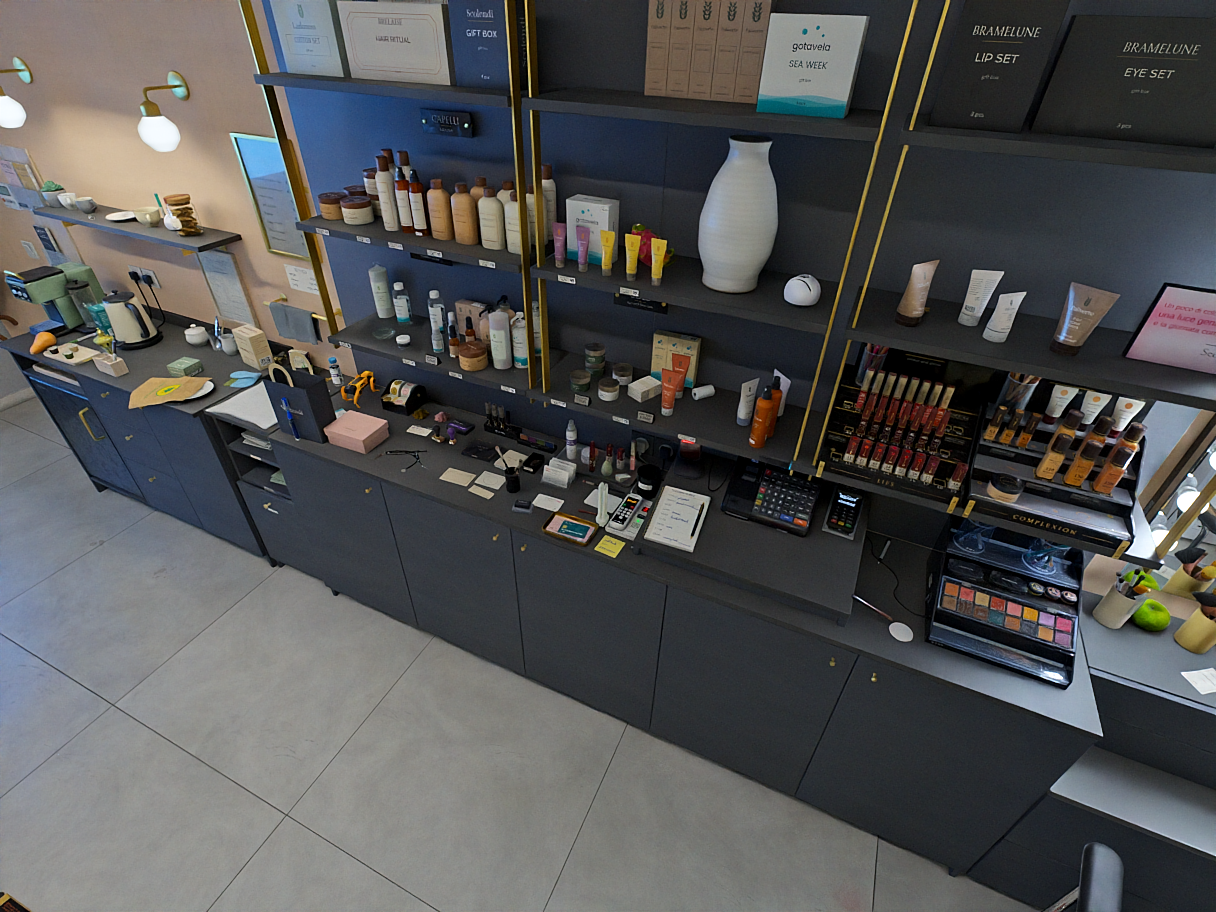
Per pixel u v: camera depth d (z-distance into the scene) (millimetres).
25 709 2231
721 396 1743
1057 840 1558
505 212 1545
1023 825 1581
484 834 1932
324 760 2108
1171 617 1592
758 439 1521
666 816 1989
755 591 1614
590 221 1485
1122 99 978
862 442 1458
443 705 2285
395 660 2437
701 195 1510
